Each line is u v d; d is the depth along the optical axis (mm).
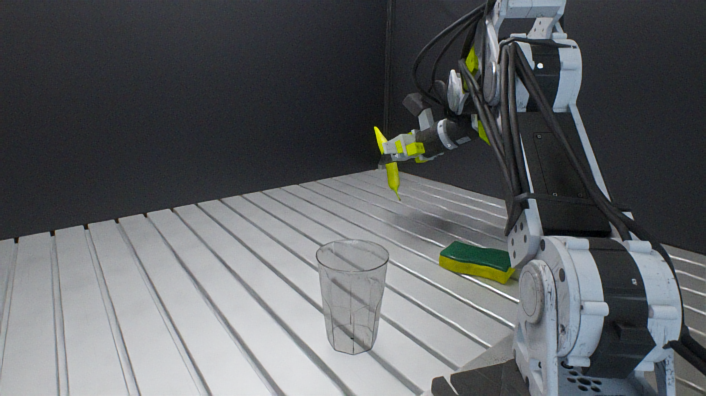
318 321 515
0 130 729
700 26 654
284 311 537
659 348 239
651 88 721
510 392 295
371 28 1175
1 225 762
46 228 807
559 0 395
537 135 354
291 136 1098
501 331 494
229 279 620
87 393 400
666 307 231
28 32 721
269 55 1005
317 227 826
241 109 994
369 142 1274
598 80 787
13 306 550
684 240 720
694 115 679
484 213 906
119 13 796
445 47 516
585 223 302
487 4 434
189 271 651
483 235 784
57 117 775
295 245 741
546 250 277
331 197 1024
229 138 993
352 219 871
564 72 363
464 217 881
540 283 265
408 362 442
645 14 709
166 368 434
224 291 586
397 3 1179
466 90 567
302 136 1119
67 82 772
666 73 700
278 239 768
